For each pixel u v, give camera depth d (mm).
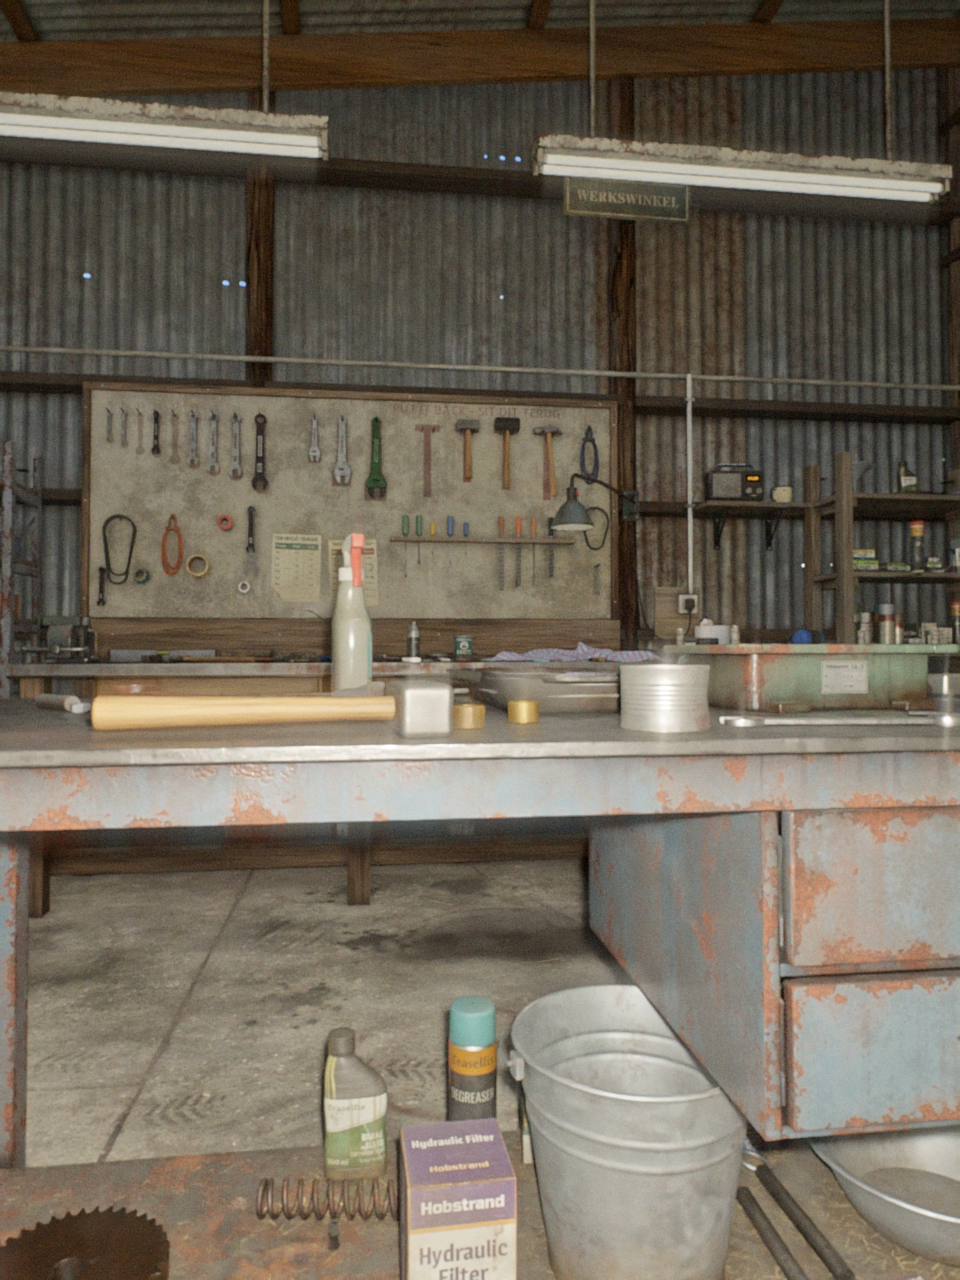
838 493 3684
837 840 694
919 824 703
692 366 4100
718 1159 856
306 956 2501
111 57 3623
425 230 3942
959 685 1249
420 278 3927
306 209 3870
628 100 3943
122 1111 1661
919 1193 1062
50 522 3694
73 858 2964
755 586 4109
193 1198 1061
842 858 694
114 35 3692
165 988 2264
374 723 781
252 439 3641
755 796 672
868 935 695
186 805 616
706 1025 815
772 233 4163
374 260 3901
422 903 3027
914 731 692
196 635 3586
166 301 3792
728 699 954
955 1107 701
